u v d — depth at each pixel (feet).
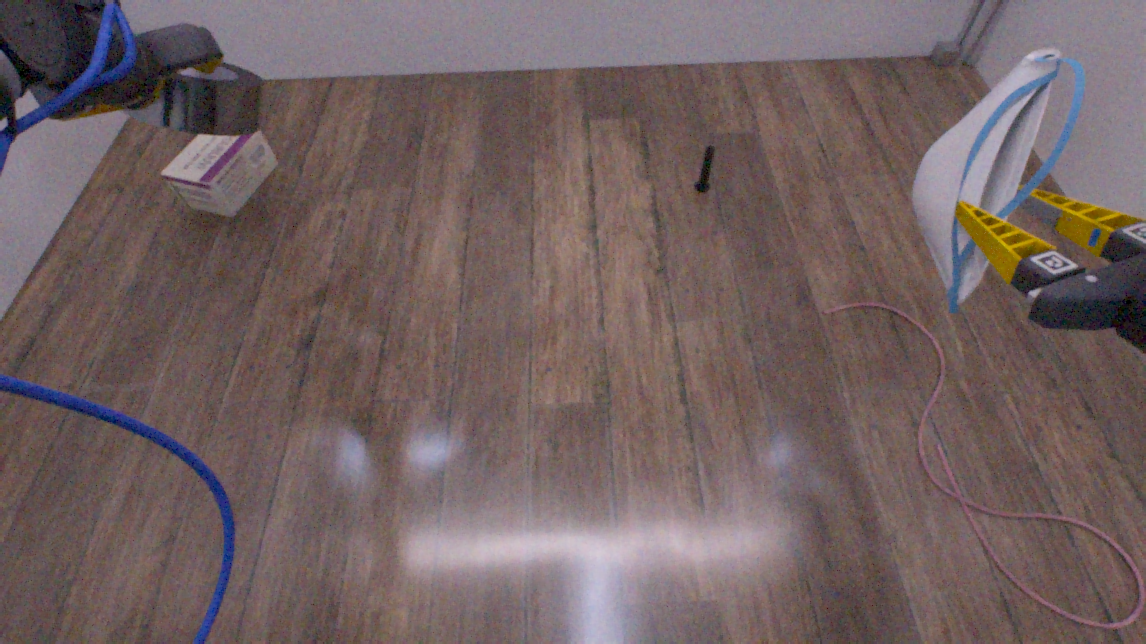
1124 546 1.717
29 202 2.420
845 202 2.535
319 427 1.994
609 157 2.733
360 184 2.668
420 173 2.701
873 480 1.847
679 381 2.062
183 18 2.865
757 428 1.955
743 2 2.876
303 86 3.107
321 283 2.348
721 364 2.096
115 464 1.934
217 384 2.097
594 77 3.091
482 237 2.468
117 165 2.784
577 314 2.234
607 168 2.690
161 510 1.844
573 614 1.652
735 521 1.786
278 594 1.698
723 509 1.807
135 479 1.903
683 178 2.642
